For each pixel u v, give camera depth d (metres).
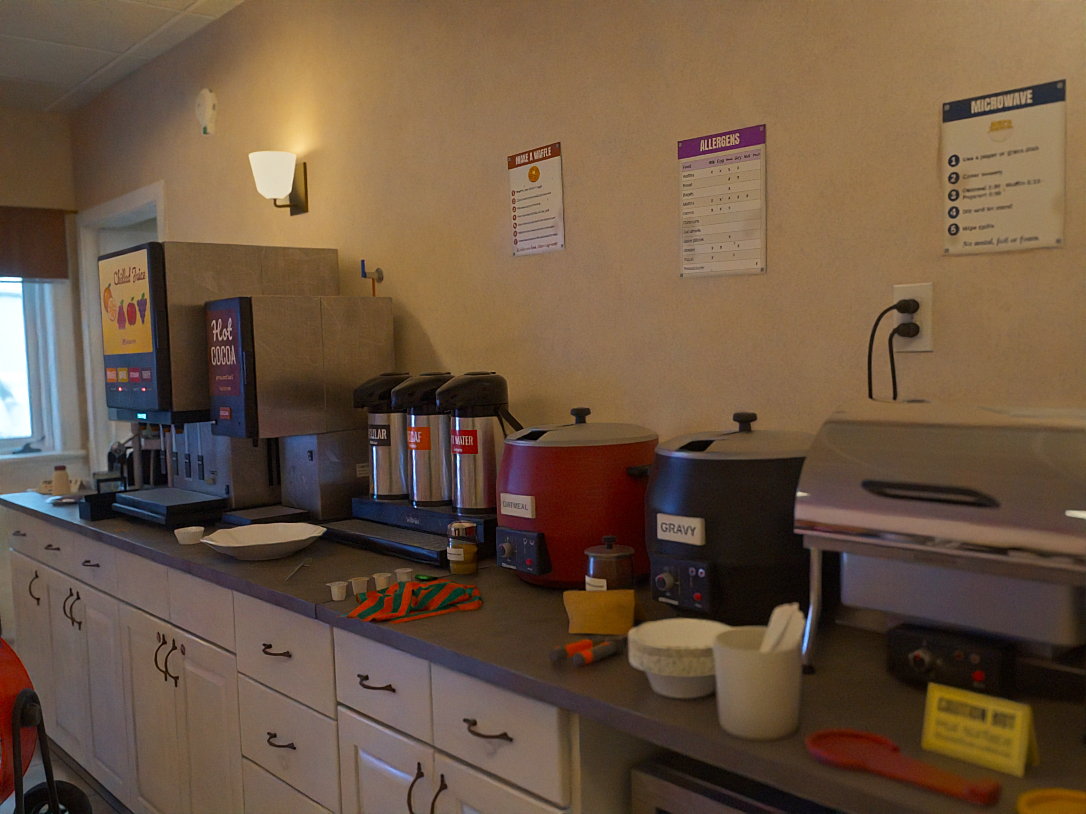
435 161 2.685
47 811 2.837
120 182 4.455
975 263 1.612
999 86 1.565
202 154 3.790
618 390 2.229
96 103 4.620
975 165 1.598
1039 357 1.547
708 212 2.005
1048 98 1.509
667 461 1.634
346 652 1.869
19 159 4.783
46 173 4.862
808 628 1.395
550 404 2.402
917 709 1.245
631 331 2.188
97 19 3.586
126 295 2.777
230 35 3.549
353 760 1.876
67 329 4.925
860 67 1.740
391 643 1.692
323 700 1.948
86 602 3.034
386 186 2.869
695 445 1.799
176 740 2.552
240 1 3.458
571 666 1.462
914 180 1.680
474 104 2.545
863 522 1.297
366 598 1.850
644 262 2.146
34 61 4.052
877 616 1.445
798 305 1.865
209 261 2.736
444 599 1.810
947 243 1.641
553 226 2.349
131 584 2.725
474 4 2.519
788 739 1.166
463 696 1.597
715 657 1.206
